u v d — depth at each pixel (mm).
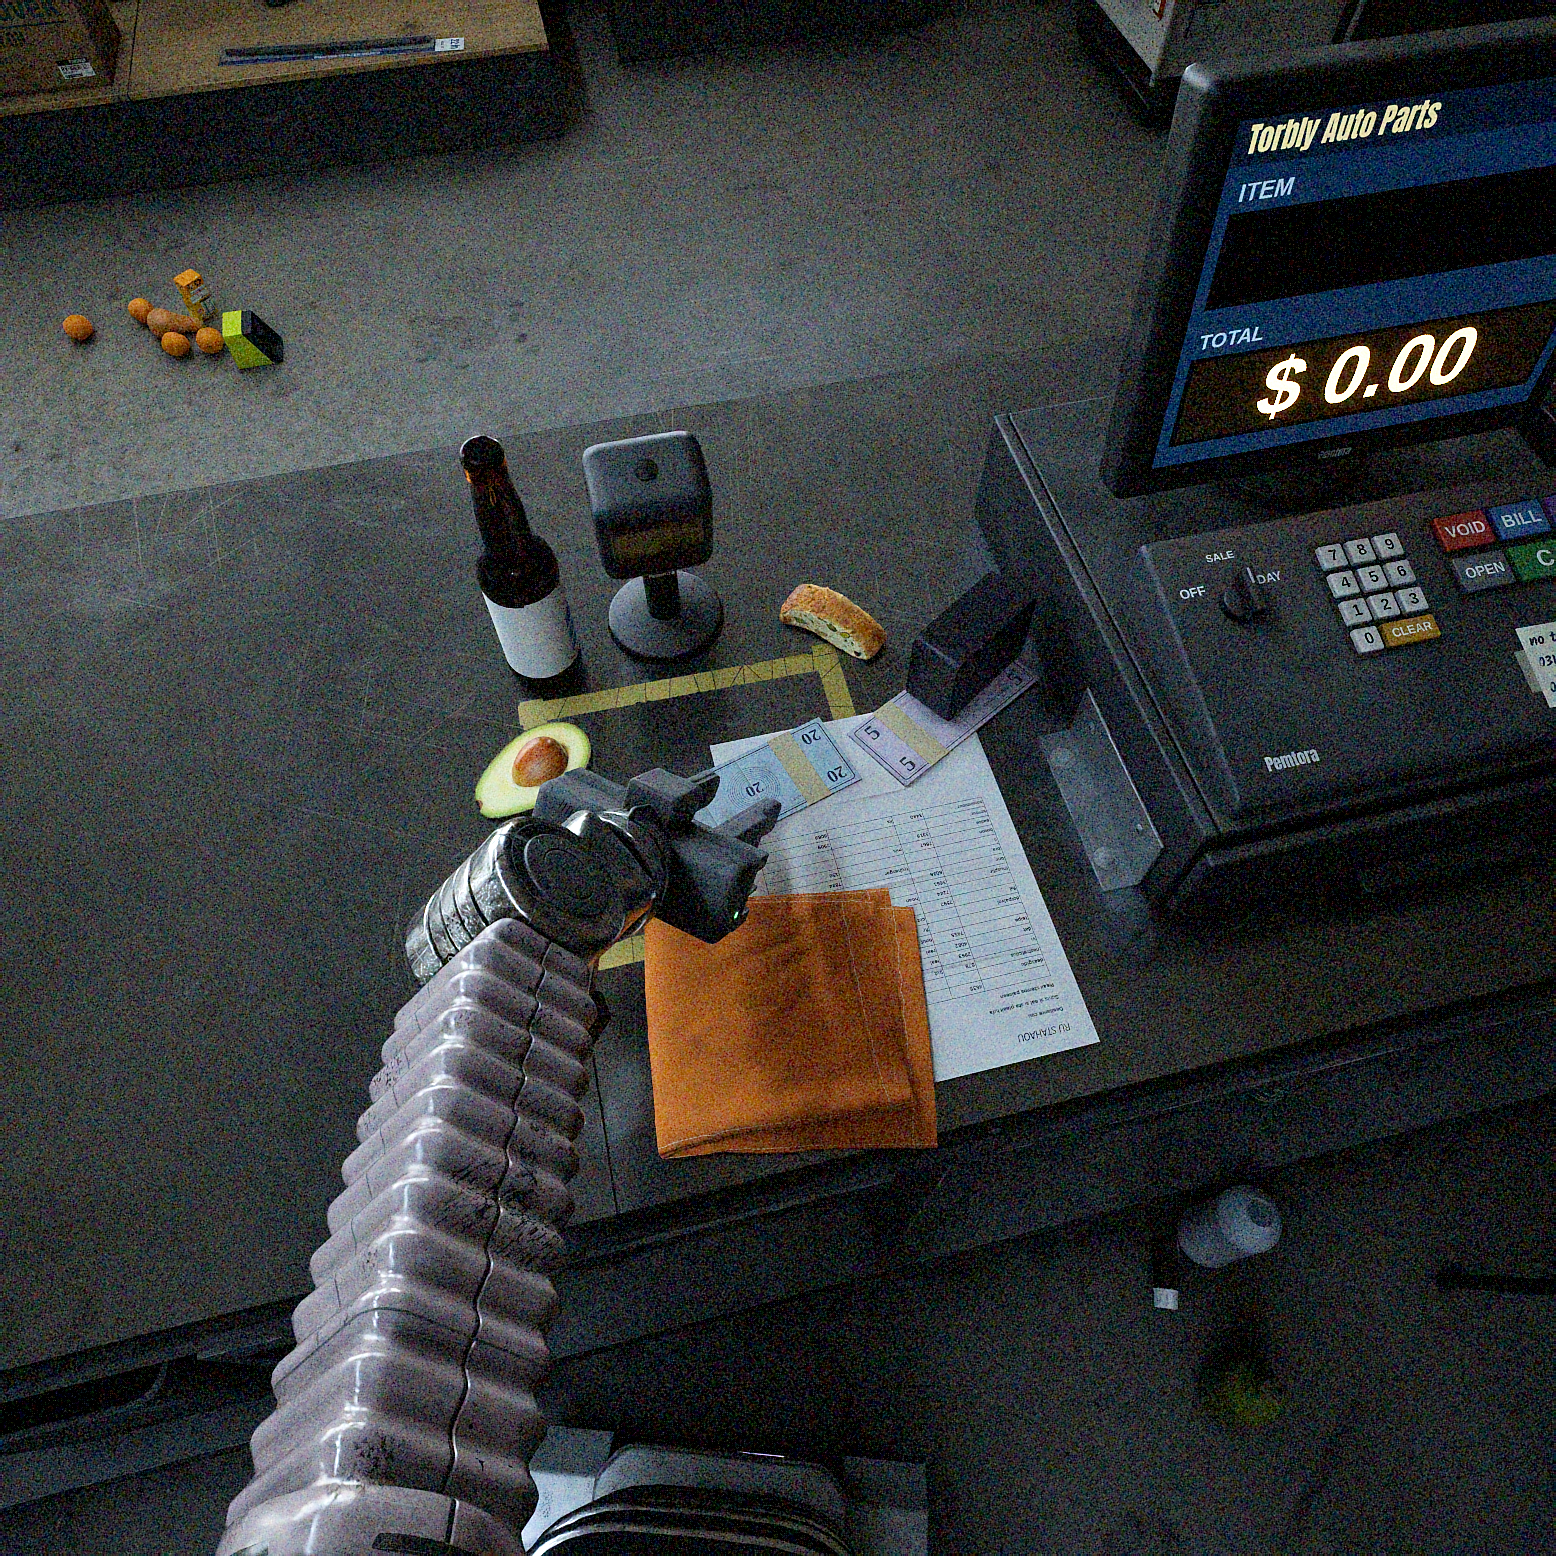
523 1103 389
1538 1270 1580
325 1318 327
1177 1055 731
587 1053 432
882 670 895
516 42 2871
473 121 2998
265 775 843
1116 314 2688
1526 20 621
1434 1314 1551
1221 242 649
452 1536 267
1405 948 770
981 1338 1535
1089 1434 1476
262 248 2825
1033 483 848
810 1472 1267
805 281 2755
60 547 964
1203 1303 1558
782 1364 1519
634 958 766
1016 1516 1429
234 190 2957
